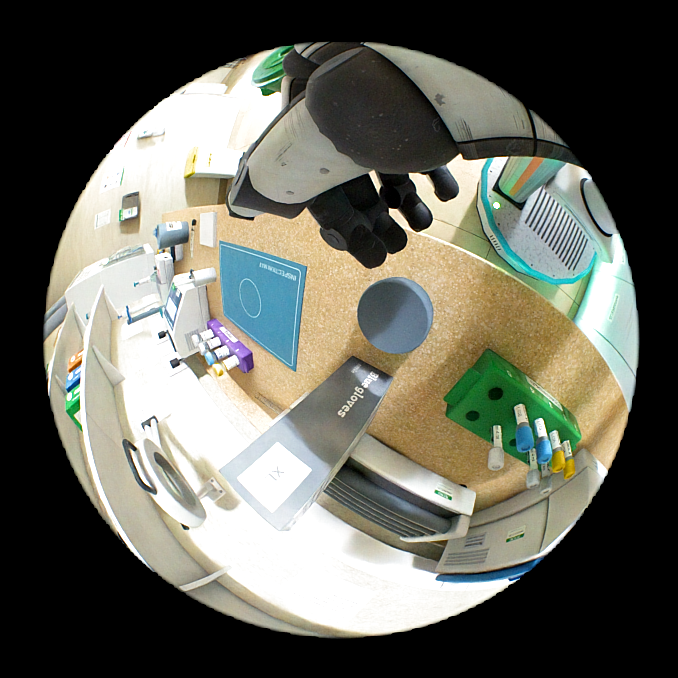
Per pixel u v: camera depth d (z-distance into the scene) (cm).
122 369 48.1
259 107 83.8
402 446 28.8
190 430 45.4
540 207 32.4
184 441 41.7
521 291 12.4
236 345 45.0
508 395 12.9
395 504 22.0
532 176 18.4
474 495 21.5
